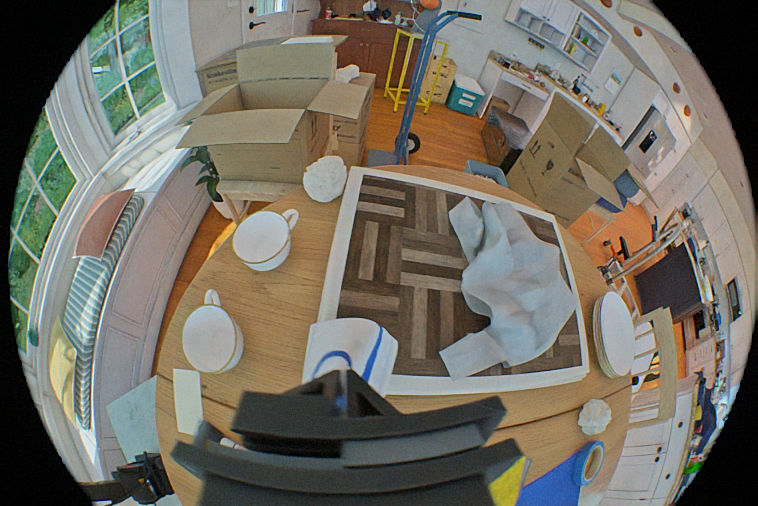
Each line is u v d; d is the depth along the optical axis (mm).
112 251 505
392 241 364
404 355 289
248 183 785
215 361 245
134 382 581
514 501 201
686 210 1677
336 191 388
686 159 1312
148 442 236
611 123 1792
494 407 60
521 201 512
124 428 217
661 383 278
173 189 863
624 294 1523
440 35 1852
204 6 366
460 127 2114
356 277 328
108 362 431
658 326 357
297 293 326
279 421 55
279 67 621
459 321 321
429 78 2067
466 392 276
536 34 1319
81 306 354
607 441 252
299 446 56
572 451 249
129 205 603
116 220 515
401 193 415
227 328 272
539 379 295
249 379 259
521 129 1723
